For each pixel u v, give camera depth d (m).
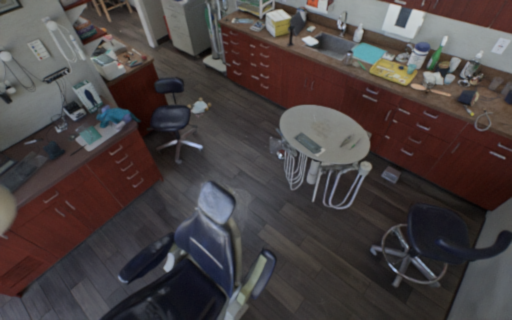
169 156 3.126
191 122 3.456
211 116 3.507
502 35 2.087
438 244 1.536
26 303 2.226
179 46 4.332
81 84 2.184
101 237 2.553
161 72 4.166
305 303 2.134
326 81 2.733
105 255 2.444
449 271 2.229
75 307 2.191
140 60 2.784
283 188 2.791
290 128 2.148
